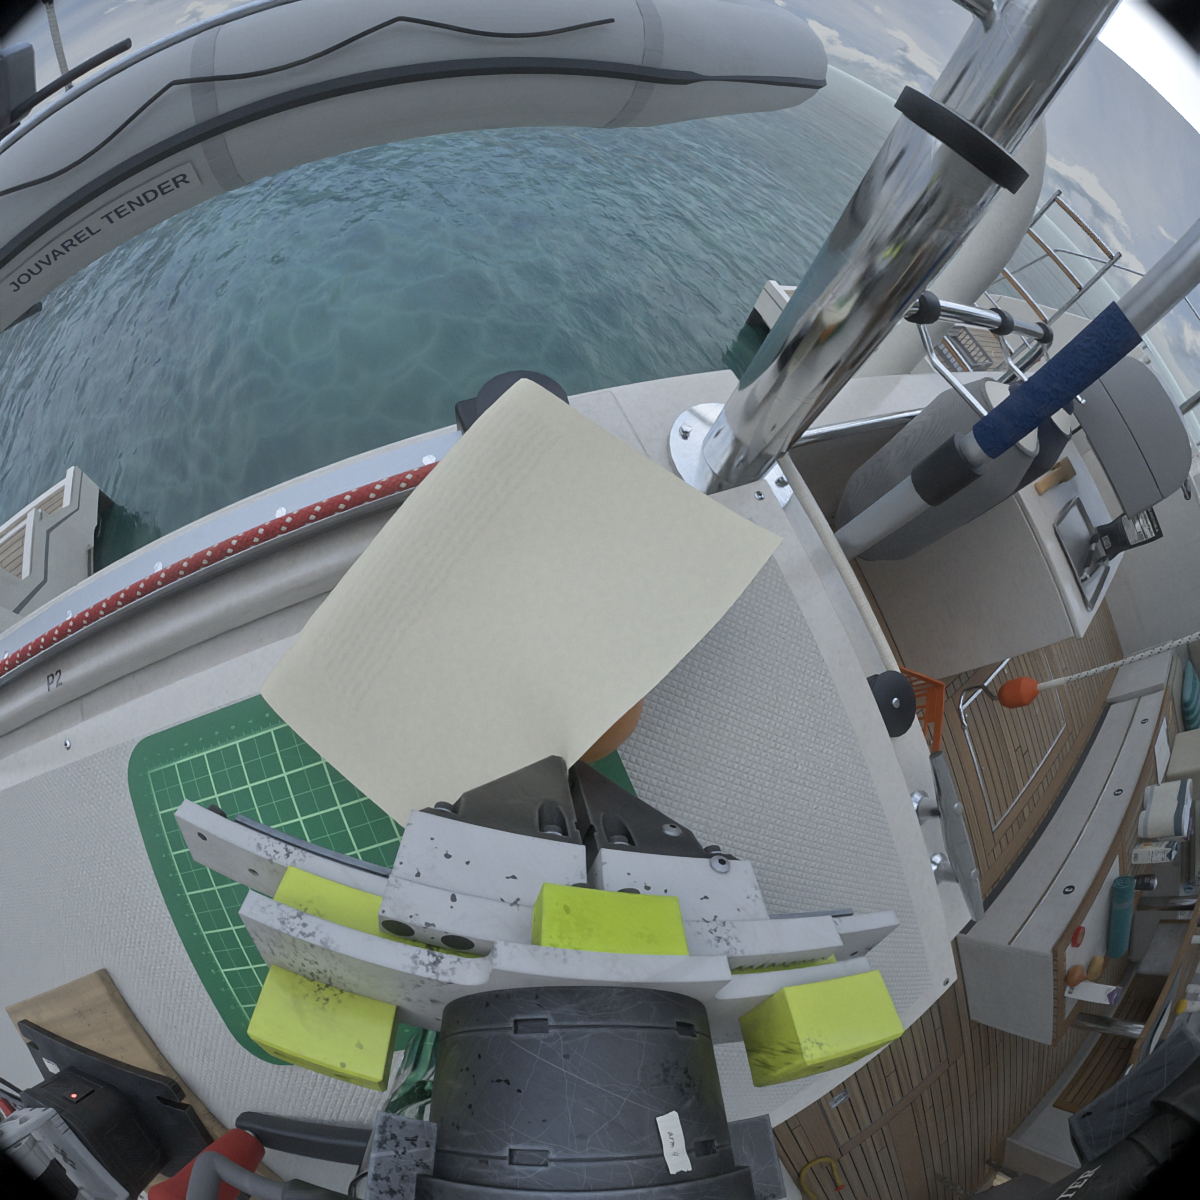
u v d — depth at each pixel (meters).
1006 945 0.800
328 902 0.076
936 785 0.282
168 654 0.248
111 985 0.122
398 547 0.216
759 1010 0.074
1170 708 1.035
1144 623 1.489
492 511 0.219
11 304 0.306
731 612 0.290
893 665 0.323
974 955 0.923
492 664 0.201
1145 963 0.527
